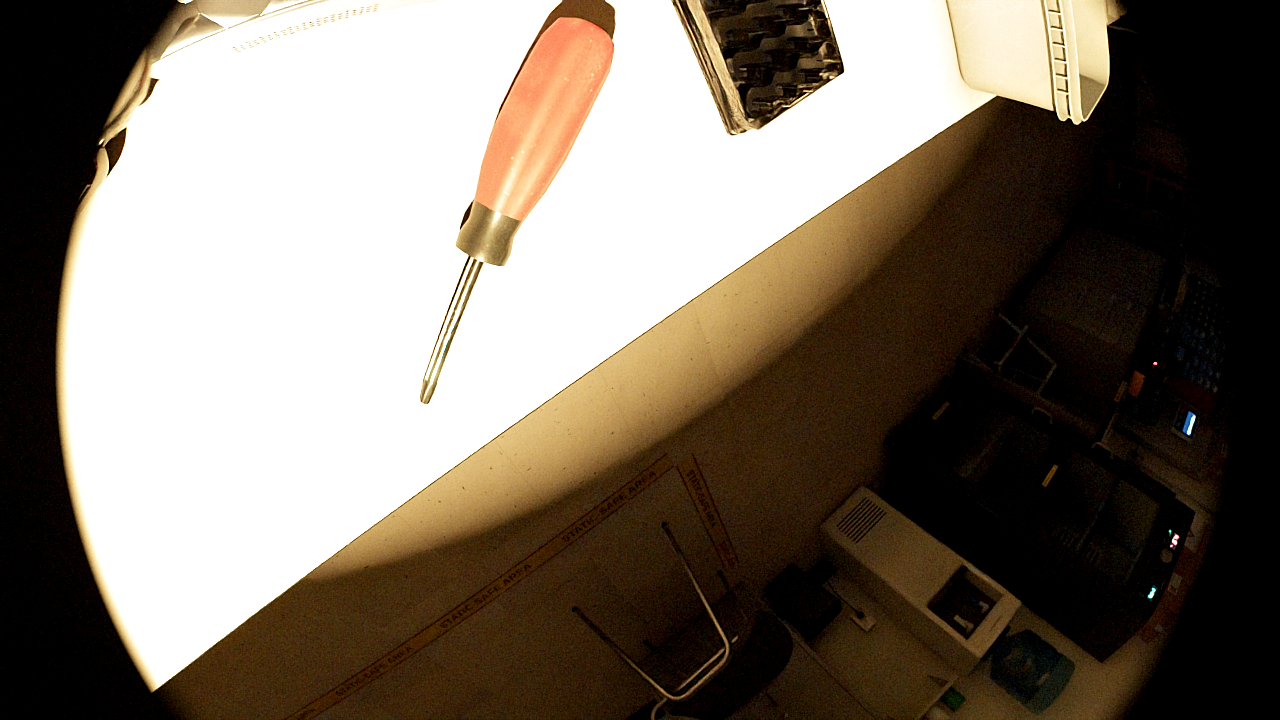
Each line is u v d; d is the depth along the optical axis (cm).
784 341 162.6
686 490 166.8
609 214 23.8
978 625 174.6
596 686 192.7
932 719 166.3
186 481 17.0
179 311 14.9
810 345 170.9
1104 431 176.2
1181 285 212.2
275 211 15.9
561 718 191.2
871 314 184.3
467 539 128.1
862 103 29.3
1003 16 26.2
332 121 15.8
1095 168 305.2
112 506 14.8
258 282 16.5
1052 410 203.7
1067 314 232.4
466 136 18.9
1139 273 227.8
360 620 119.2
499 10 17.2
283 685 111.8
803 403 182.5
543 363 25.1
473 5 16.6
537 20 18.2
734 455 172.8
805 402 182.9
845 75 27.7
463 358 22.8
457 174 19.4
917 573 193.7
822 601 212.4
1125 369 203.0
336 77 15.2
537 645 161.3
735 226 28.0
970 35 29.9
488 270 21.8
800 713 162.6
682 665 192.6
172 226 13.6
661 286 27.0
